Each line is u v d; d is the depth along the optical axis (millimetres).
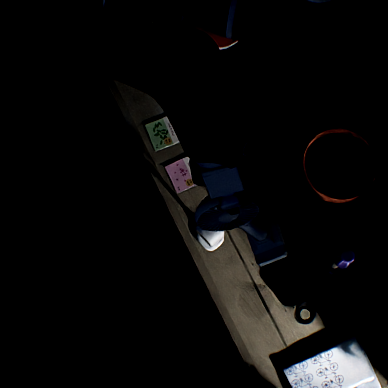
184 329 2136
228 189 816
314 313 1235
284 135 1373
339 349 1235
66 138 2331
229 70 1391
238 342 1266
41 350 2139
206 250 1317
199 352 2114
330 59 1381
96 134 2328
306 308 1246
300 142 1367
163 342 2127
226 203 825
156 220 2243
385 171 1342
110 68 717
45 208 2268
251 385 2079
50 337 2149
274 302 1283
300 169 1230
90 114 2351
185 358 2111
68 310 2170
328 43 1347
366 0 1062
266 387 1241
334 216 1322
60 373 2117
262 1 1023
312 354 1253
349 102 1394
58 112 2359
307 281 1261
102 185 2278
